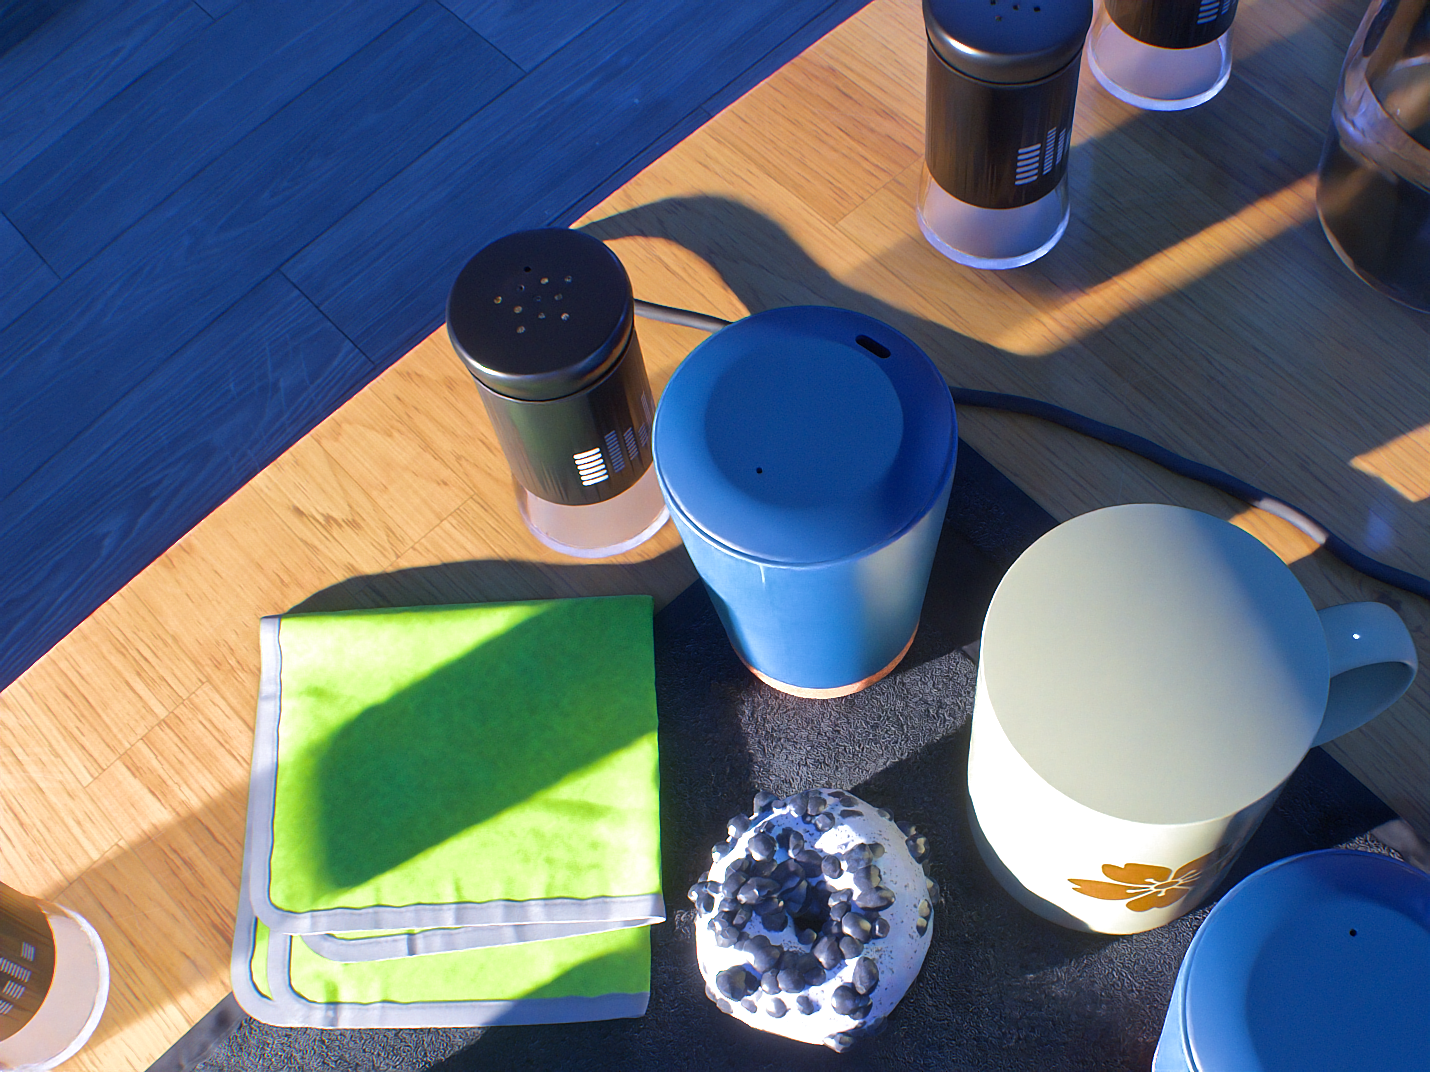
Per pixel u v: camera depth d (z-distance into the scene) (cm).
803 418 47.7
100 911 56.3
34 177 186.9
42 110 190.9
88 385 175.6
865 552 46.7
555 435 53.8
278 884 56.2
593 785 57.2
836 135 68.7
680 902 56.1
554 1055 54.2
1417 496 62.3
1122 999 54.8
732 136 68.7
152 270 181.3
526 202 183.9
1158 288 65.7
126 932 56.1
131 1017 54.9
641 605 59.6
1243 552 47.3
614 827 56.6
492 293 51.4
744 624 52.5
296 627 59.4
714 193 67.5
